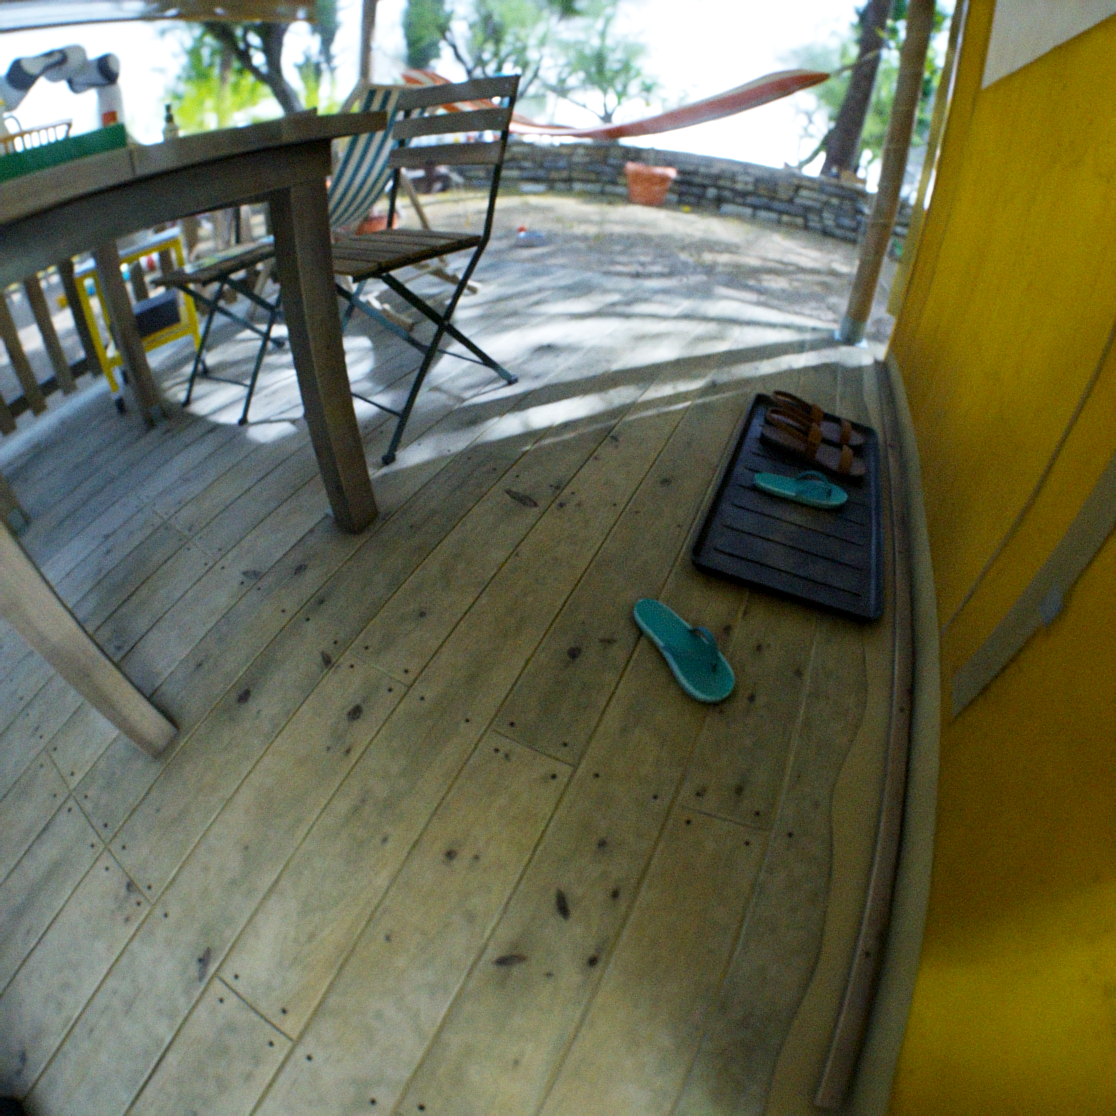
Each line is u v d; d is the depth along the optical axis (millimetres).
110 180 238
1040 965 219
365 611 804
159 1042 220
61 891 295
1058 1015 170
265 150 438
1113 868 209
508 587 885
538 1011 392
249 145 361
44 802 371
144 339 1199
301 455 1112
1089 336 451
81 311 1124
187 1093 189
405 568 888
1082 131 427
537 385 1447
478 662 763
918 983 348
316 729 626
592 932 478
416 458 1138
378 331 1725
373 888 473
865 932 462
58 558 726
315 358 692
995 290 807
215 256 1073
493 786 615
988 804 419
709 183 5159
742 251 3401
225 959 341
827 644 851
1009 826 364
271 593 795
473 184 6029
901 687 764
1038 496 540
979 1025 232
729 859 564
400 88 1281
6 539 272
